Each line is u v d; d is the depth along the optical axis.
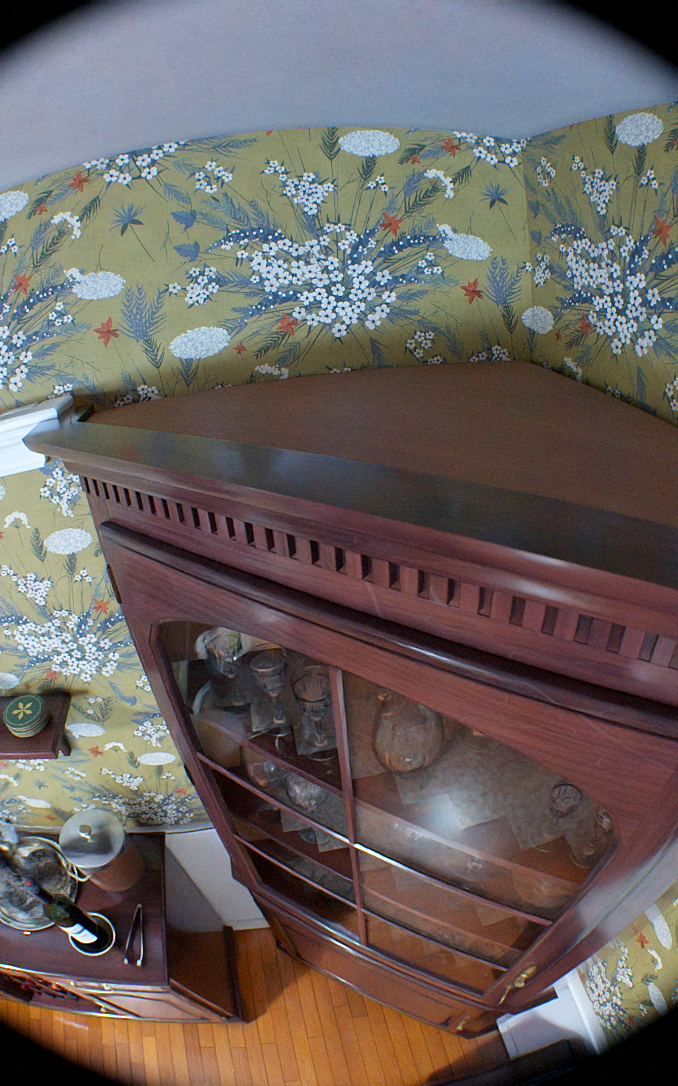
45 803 1.127
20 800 1.112
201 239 0.645
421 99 0.464
